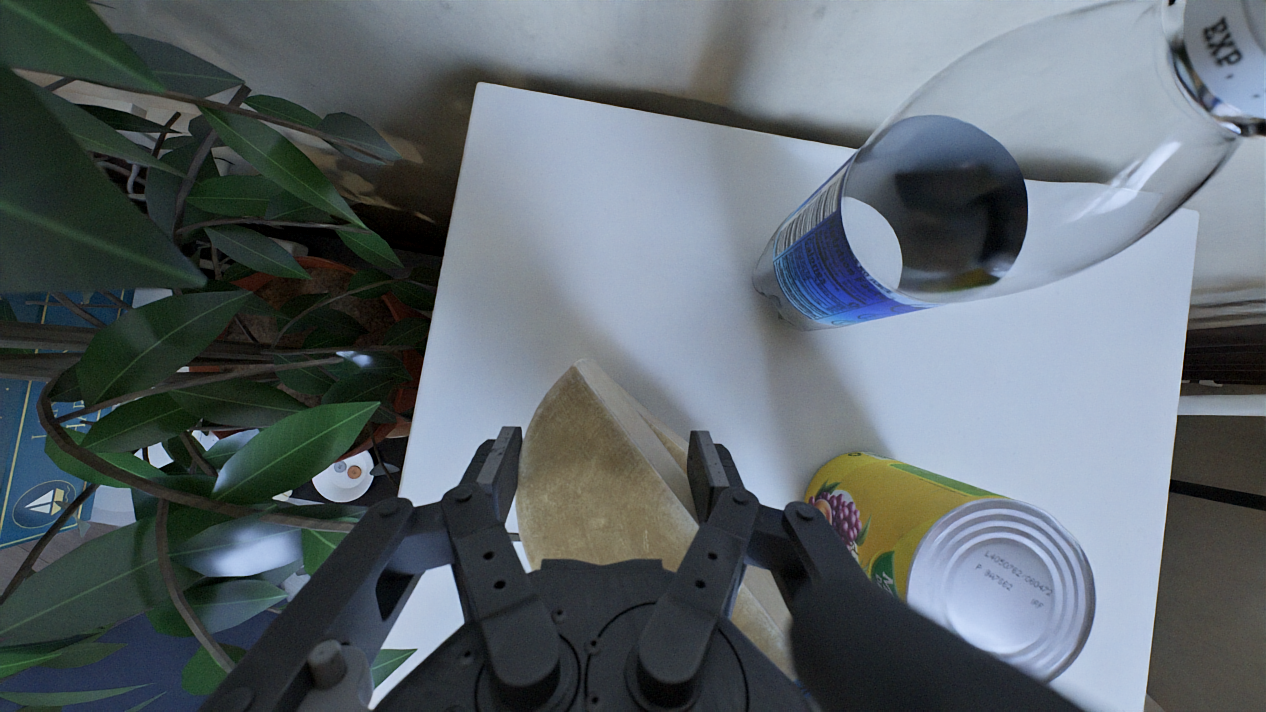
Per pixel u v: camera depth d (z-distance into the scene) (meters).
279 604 1.021
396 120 0.404
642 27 0.246
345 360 0.343
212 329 0.204
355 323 0.368
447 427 0.262
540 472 0.160
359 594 0.095
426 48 0.296
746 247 0.271
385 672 0.185
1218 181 0.295
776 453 0.266
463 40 0.282
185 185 0.240
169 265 0.055
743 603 0.147
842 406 0.269
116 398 0.177
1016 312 0.274
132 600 0.145
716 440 0.266
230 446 0.272
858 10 0.213
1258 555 0.664
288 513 0.169
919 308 0.161
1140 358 0.274
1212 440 0.784
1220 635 0.657
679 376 0.267
